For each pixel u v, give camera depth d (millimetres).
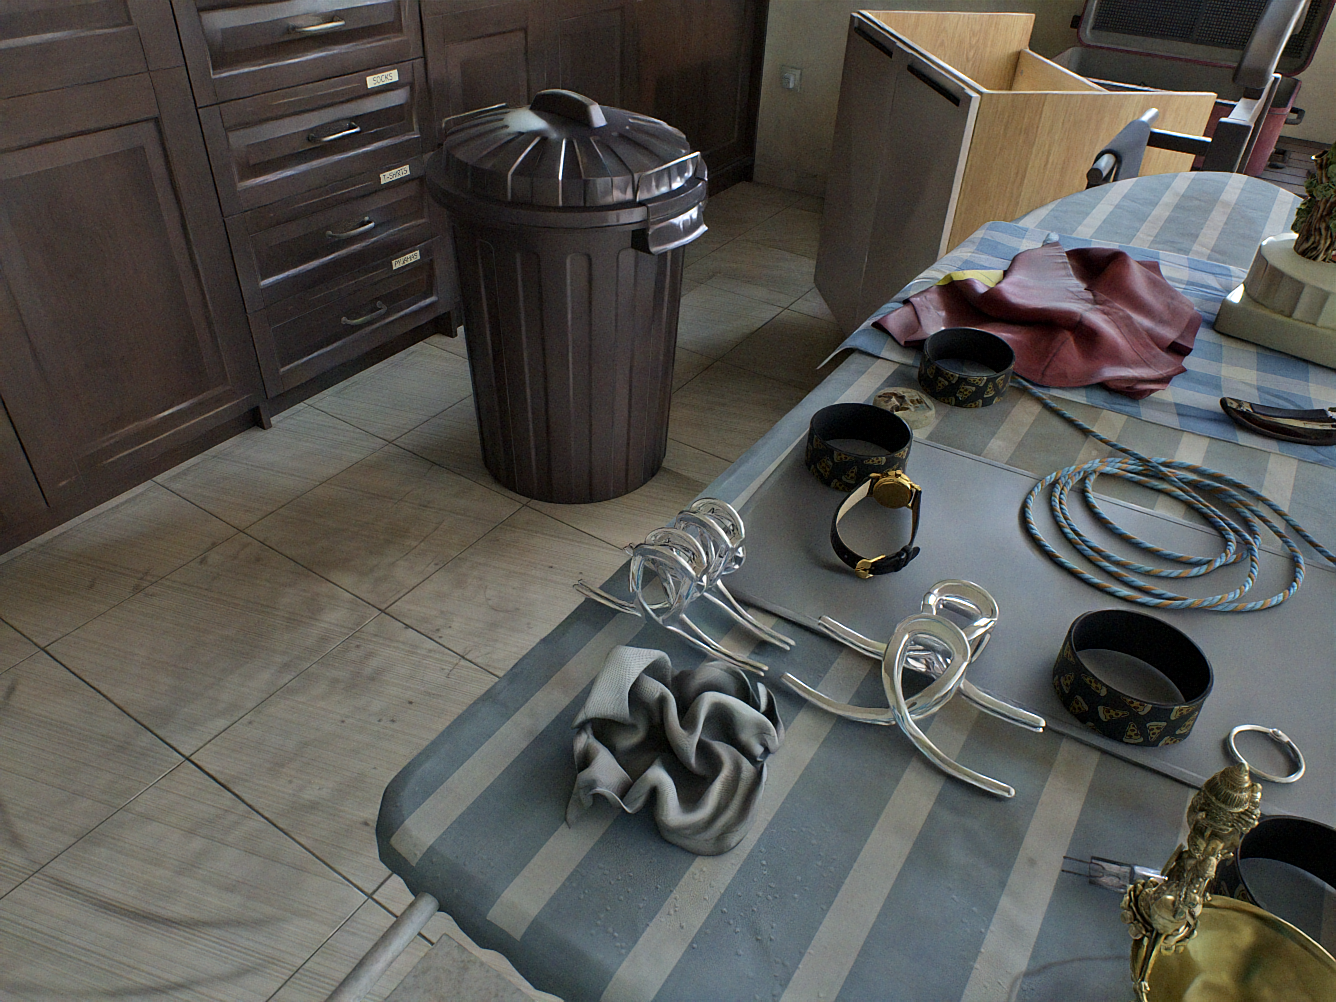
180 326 1915
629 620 473
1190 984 300
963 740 420
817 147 3596
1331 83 2668
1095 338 697
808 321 2789
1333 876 366
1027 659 458
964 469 588
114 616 1709
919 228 1982
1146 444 624
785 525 535
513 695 431
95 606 1728
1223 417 655
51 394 1750
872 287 2279
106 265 1747
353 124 2087
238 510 1969
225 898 1288
